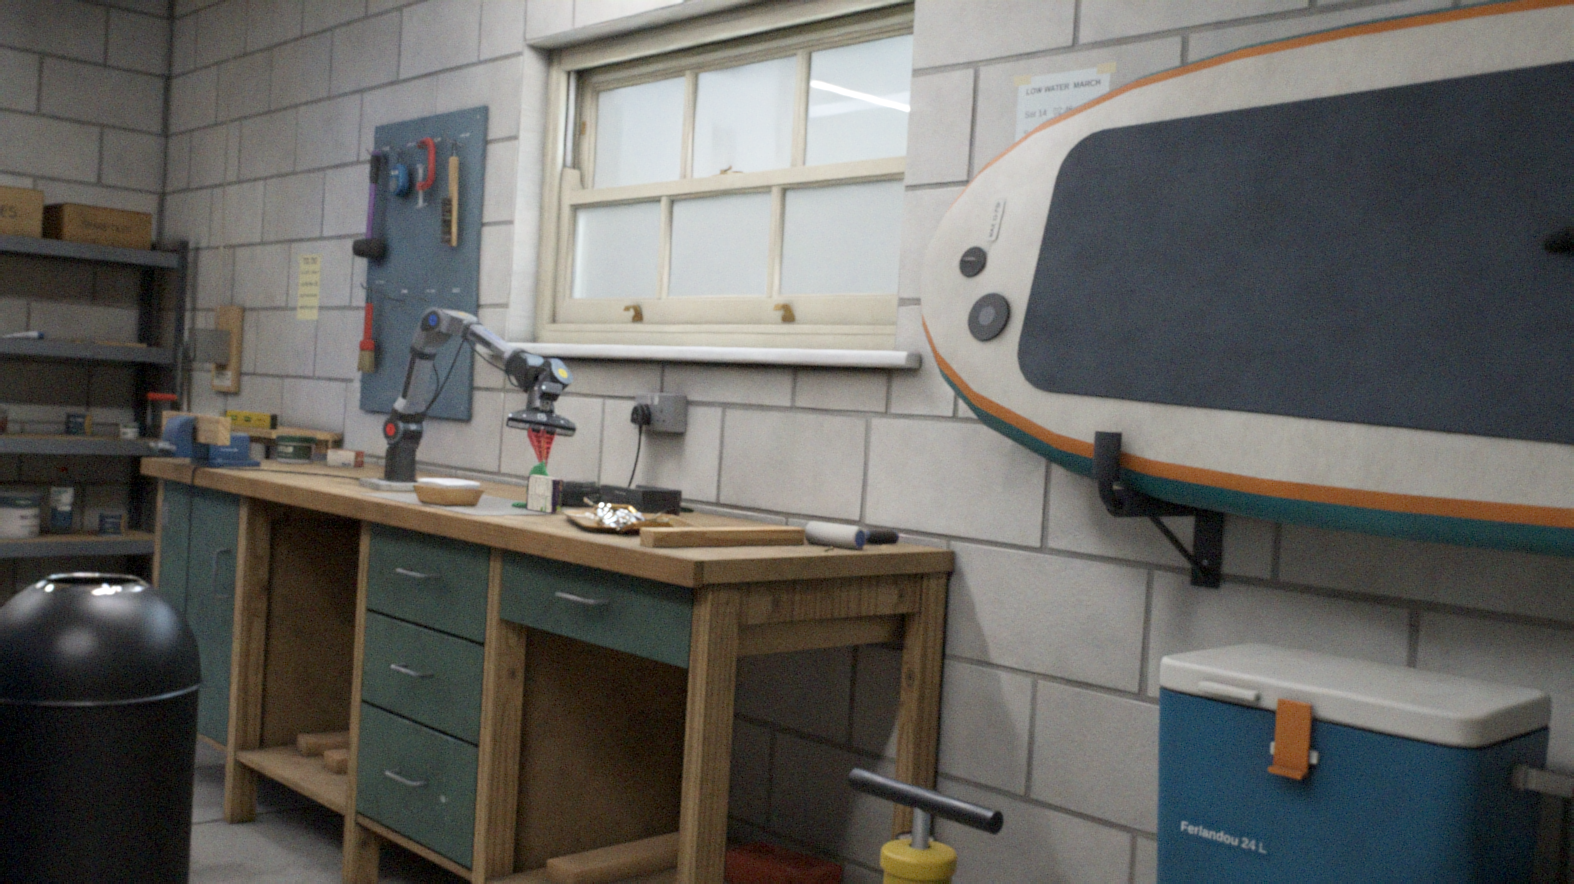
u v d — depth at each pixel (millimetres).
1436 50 2055
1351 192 2080
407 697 3107
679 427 3399
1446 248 1961
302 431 4600
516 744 2907
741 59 3566
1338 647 2262
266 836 3653
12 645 2460
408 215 4342
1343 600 2259
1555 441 1798
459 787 2948
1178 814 1943
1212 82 2305
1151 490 2218
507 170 3993
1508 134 1945
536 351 3785
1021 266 2472
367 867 3287
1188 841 1935
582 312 3911
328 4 4796
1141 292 2282
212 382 5321
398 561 3152
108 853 2483
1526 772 1781
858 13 3279
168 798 2569
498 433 3987
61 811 2448
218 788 4042
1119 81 2582
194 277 5527
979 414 2474
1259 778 1865
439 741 3008
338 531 3927
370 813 3206
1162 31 2525
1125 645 2538
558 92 3988
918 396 2898
